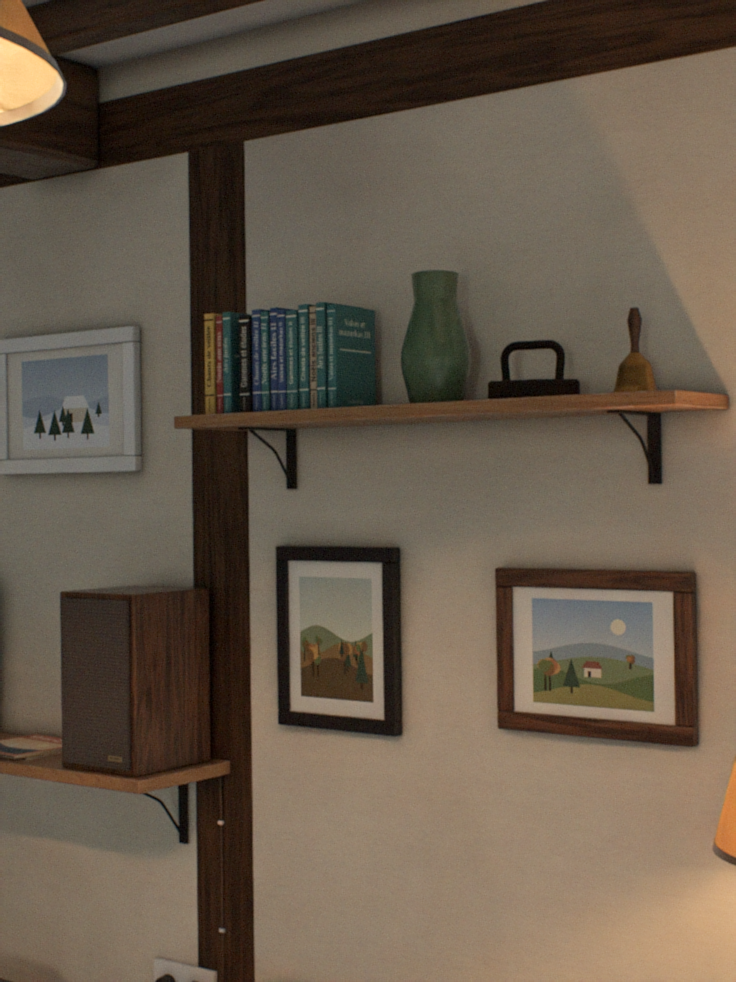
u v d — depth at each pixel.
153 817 2.977
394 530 2.632
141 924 2.998
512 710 2.470
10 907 3.226
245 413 2.592
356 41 2.674
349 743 2.692
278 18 2.752
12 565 3.215
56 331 3.131
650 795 2.350
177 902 2.940
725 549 2.275
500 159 2.501
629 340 2.366
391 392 2.634
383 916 2.651
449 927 2.570
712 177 2.283
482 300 2.524
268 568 2.800
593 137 2.401
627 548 2.370
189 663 2.804
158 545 2.964
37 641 3.171
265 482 2.803
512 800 2.496
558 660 2.425
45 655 3.157
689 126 2.305
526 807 2.480
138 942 3.003
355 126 2.676
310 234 2.737
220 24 2.783
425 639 2.595
